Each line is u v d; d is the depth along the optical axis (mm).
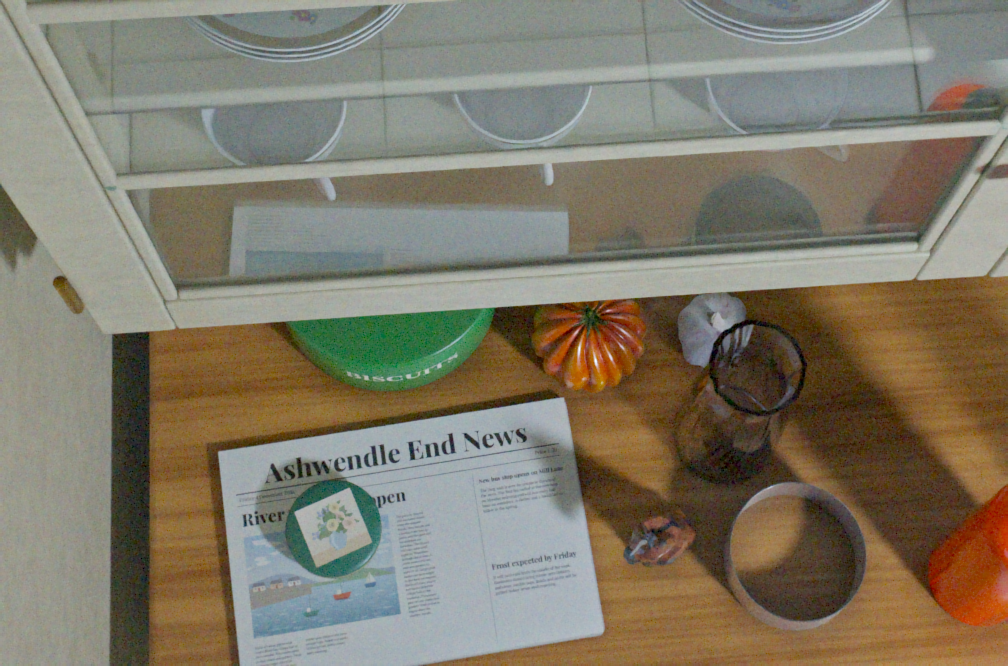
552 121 1225
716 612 1473
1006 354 1549
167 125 1229
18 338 1237
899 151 1232
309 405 1524
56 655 1297
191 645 1458
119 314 1158
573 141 1230
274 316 1188
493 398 1528
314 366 1535
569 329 1484
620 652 1462
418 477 1498
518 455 1505
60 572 1323
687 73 997
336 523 1462
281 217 1208
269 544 1478
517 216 1212
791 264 1168
